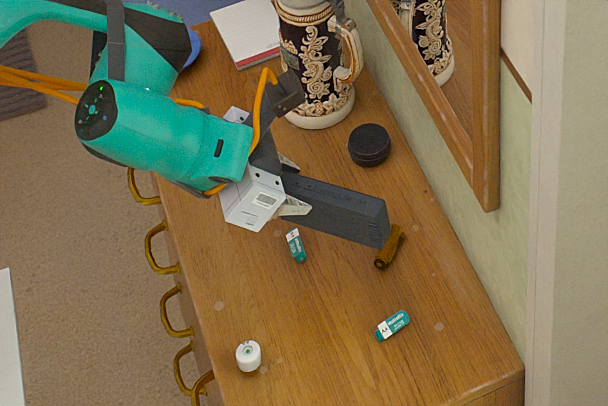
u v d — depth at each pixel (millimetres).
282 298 1713
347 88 1946
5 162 3014
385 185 1855
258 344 1661
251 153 1566
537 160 1362
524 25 1300
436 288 1719
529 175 1412
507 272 1595
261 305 1706
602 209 1382
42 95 3165
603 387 1597
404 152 1903
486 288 1709
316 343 1660
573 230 1381
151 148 1473
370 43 1984
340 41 1897
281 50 1890
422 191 1845
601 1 1190
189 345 2351
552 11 1207
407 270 1742
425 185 1854
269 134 1600
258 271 1747
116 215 2885
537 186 1385
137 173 2976
